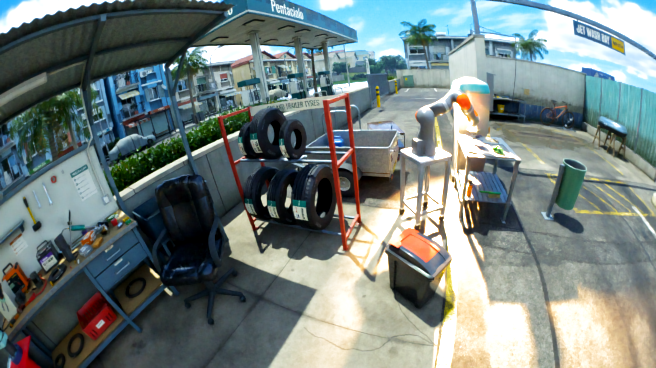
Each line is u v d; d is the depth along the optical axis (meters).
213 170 2.912
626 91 1.674
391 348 1.199
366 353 1.202
